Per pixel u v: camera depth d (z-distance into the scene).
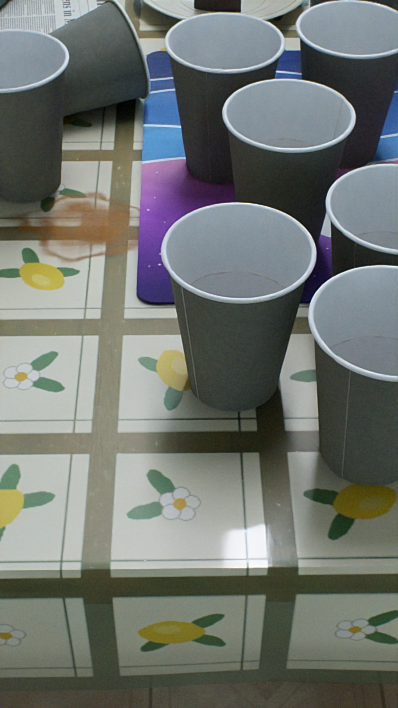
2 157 0.752
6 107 0.714
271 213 0.606
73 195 0.796
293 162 0.655
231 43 0.789
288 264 0.615
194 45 0.783
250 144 0.651
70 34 0.833
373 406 0.532
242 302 0.548
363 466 0.579
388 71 0.752
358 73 0.744
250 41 0.782
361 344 0.601
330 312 0.571
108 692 1.292
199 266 0.627
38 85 0.706
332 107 0.700
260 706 1.280
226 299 0.548
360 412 0.540
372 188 0.647
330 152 0.660
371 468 0.579
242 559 0.561
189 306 0.572
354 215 0.654
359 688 1.298
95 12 0.844
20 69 0.780
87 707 1.278
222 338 0.579
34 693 1.291
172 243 0.594
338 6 0.792
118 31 0.831
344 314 0.581
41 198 0.790
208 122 0.756
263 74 0.732
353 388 0.527
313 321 0.536
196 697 1.288
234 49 0.791
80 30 0.833
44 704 1.281
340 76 0.748
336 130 0.704
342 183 0.629
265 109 0.716
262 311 0.561
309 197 0.684
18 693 1.291
